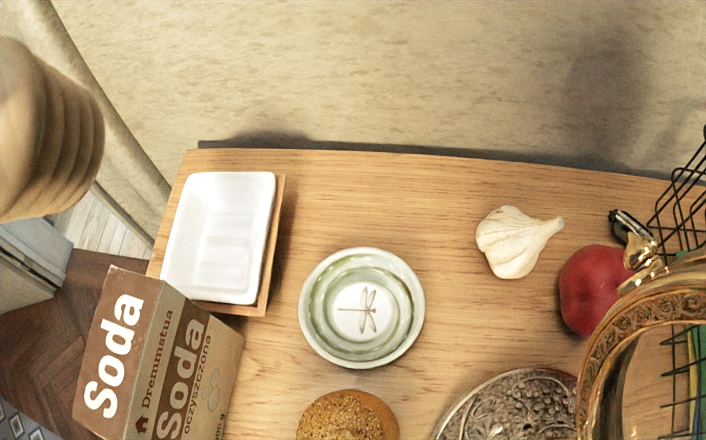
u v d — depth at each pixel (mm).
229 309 298
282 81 356
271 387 303
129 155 444
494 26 275
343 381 303
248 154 412
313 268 349
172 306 210
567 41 271
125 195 556
